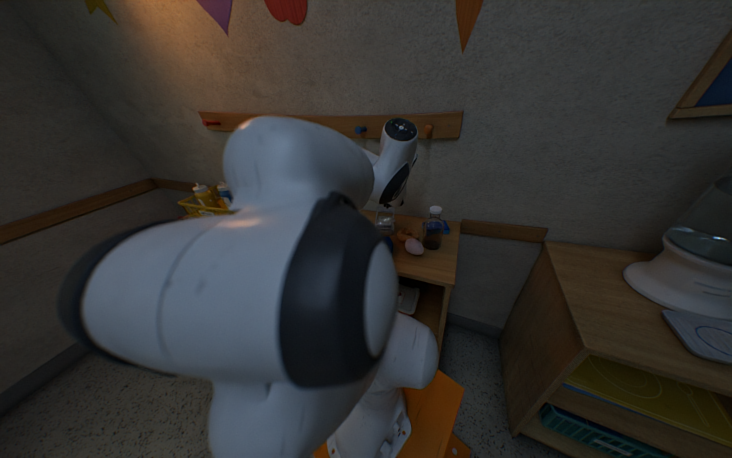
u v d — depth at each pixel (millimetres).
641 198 766
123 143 1560
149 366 142
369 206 1145
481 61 695
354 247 117
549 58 653
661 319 660
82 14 1112
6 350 1341
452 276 754
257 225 134
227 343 112
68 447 1222
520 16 630
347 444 534
